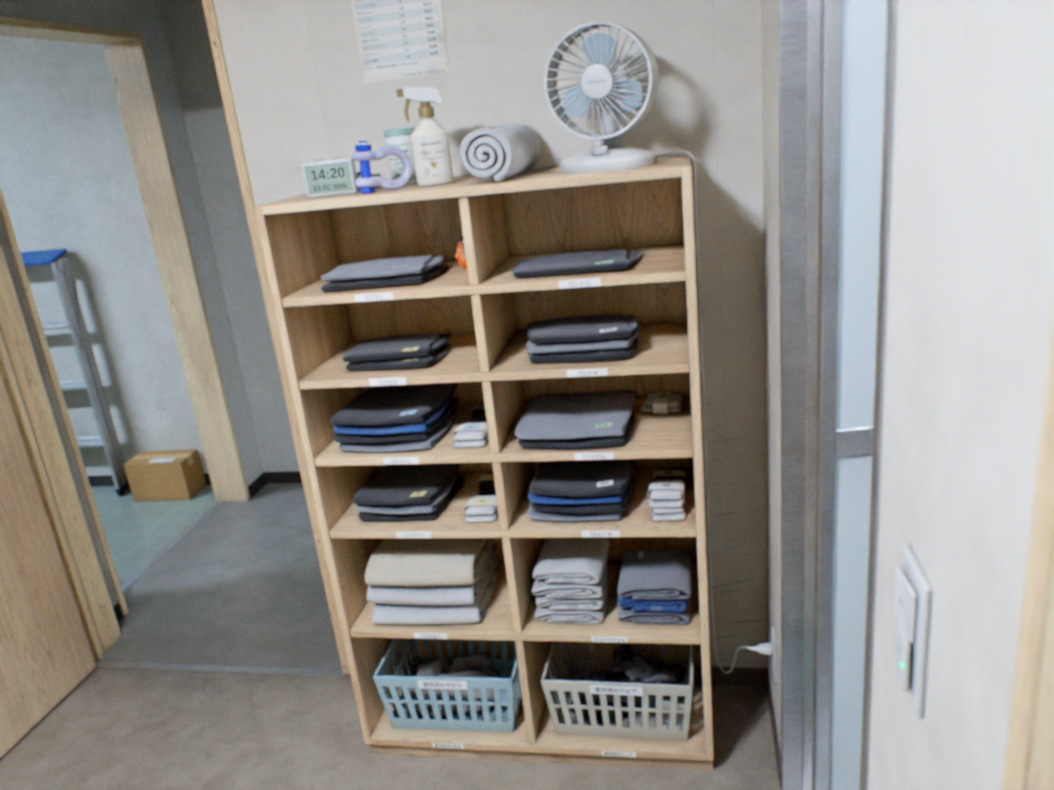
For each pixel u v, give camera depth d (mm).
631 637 1925
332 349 2034
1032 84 401
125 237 3730
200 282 3564
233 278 3705
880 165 1294
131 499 4024
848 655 1591
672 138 1861
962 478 534
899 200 665
